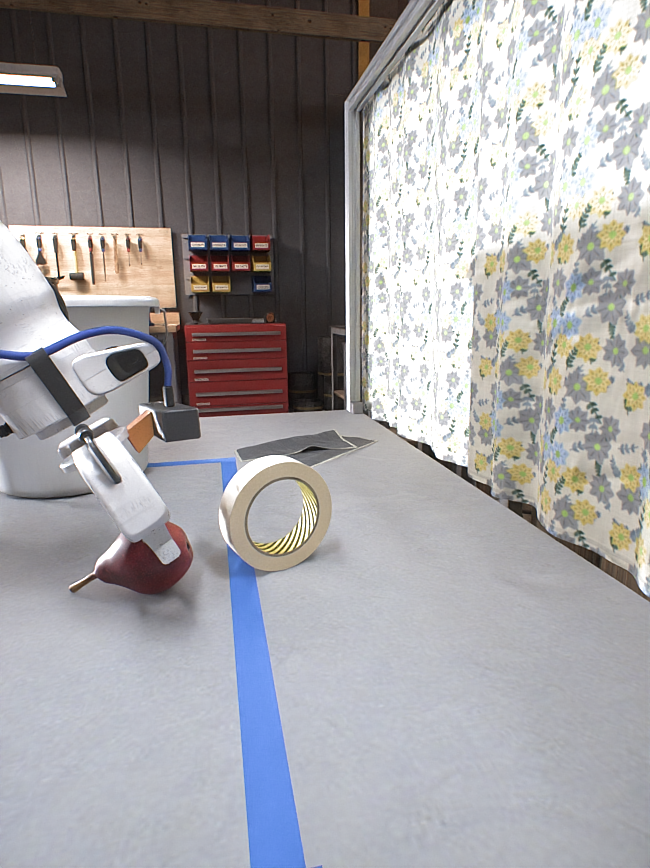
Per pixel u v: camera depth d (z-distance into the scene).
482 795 0.293
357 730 0.340
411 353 1.065
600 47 0.519
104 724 0.348
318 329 4.852
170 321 4.529
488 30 0.715
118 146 4.217
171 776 0.308
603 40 0.515
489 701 0.363
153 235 4.365
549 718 0.347
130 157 4.250
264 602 0.490
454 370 0.897
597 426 0.563
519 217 0.673
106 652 0.421
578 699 0.364
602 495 0.565
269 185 4.516
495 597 0.493
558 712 0.353
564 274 0.585
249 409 4.246
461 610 0.473
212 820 0.281
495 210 0.736
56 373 0.413
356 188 1.286
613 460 0.546
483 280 0.771
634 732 0.335
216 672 0.396
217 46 4.225
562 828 0.274
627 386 0.522
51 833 0.275
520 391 0.708
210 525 0.668
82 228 4.244
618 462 0.540
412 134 0.995
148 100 4.198
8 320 0.403
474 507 0.716
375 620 0.459
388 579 0.529
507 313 0.704
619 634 0.435
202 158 4.364
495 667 0.397
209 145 4.355
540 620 0.456
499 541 0.611
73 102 4.093
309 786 0.300
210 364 4.143
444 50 0.853
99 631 0.449
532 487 0.717
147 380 0.856
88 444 0.383
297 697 0.369
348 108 1.238
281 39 4.313
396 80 1.070
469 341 0.859
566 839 0.268
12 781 0.306
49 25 3.952
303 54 4.370
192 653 0.419
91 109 4.118
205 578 0.536
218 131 4.349
